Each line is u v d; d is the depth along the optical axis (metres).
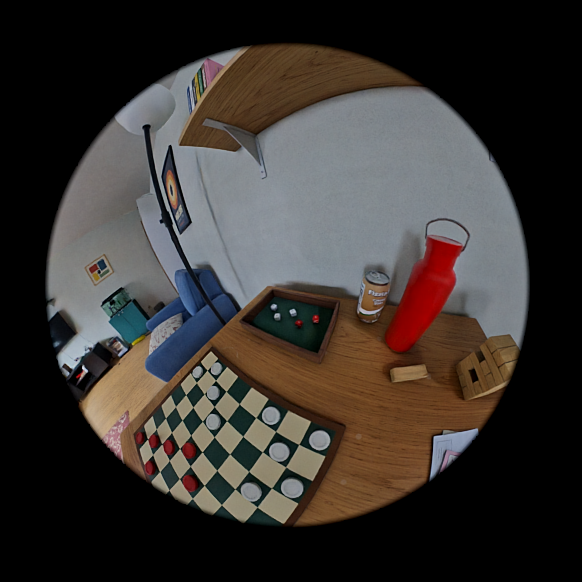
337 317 0.299
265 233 0.411
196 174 0.388
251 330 0.297
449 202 0.094
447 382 0.074
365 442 0.072
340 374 0.180
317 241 0.333
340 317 0.297
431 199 0.119
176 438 0.073
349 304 0.327
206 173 0.361
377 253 0.259
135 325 1.218
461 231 0.100
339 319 0.292
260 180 0.297
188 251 1.012
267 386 0.187
